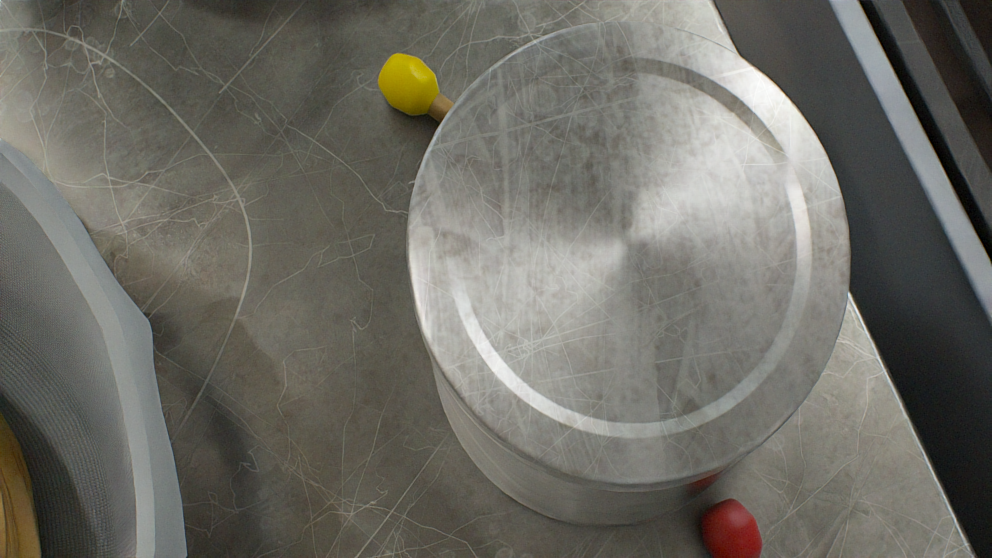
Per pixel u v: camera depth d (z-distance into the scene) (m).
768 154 0.377
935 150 0.513
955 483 0.566
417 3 0.516
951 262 0.494
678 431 0.352
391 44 0.511
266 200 0.492
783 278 0.366
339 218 0.490
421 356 0.475
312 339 0.476
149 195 0.492
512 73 0.382
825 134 0.570
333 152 0.497
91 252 0.386
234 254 0.486
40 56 0.508
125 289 0.481
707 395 0.357
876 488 0.462
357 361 0.474
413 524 0.458
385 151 0.498
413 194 0.372
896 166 0.511
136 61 0.508
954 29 0.516
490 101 0.379
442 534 0.457
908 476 0.464
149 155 0.497
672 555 0.455
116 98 0.503
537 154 0.377
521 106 0.381
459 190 0.372
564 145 0.377
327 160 0.497
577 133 0.379
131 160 0.496
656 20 0.514
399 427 0.467
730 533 0.437
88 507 0.453
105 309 0.378
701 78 0.382
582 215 0.371
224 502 0.459
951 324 0.513
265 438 0.466
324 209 0.491
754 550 0.438
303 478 0.462
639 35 0.386
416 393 0.471
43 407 0.463
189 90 0.504
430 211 0.370
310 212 0.490
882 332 0.586
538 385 0.357
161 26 0.512
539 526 0.458
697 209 0.372
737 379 0.358
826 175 0.374
